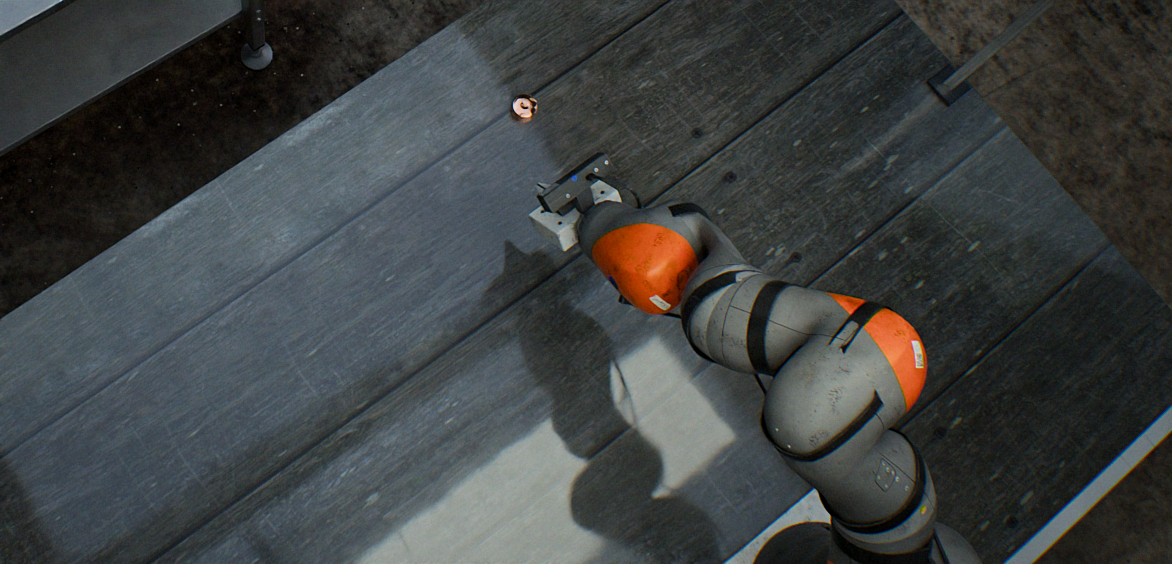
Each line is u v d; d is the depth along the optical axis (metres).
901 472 1.686
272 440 2.285
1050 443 2.296
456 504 2.248
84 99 3.012
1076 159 3.253
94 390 2.313
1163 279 3.135
